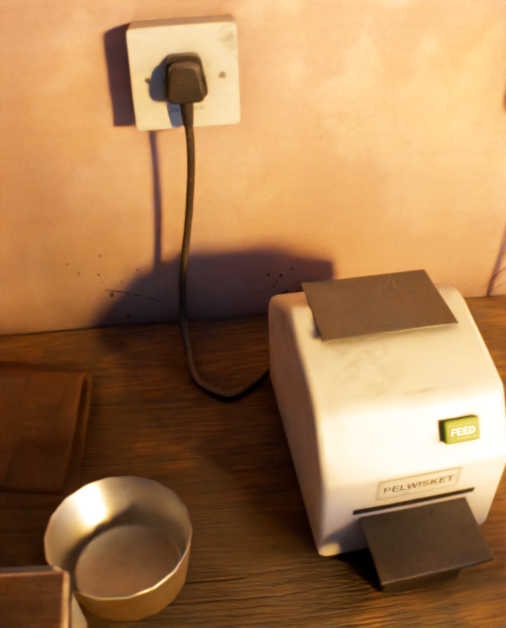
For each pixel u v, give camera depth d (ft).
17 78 1.762
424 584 1.489
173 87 1.643
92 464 1.822
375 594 1.490
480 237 2.259
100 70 1.782
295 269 2.261
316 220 2.154
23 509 1.694
